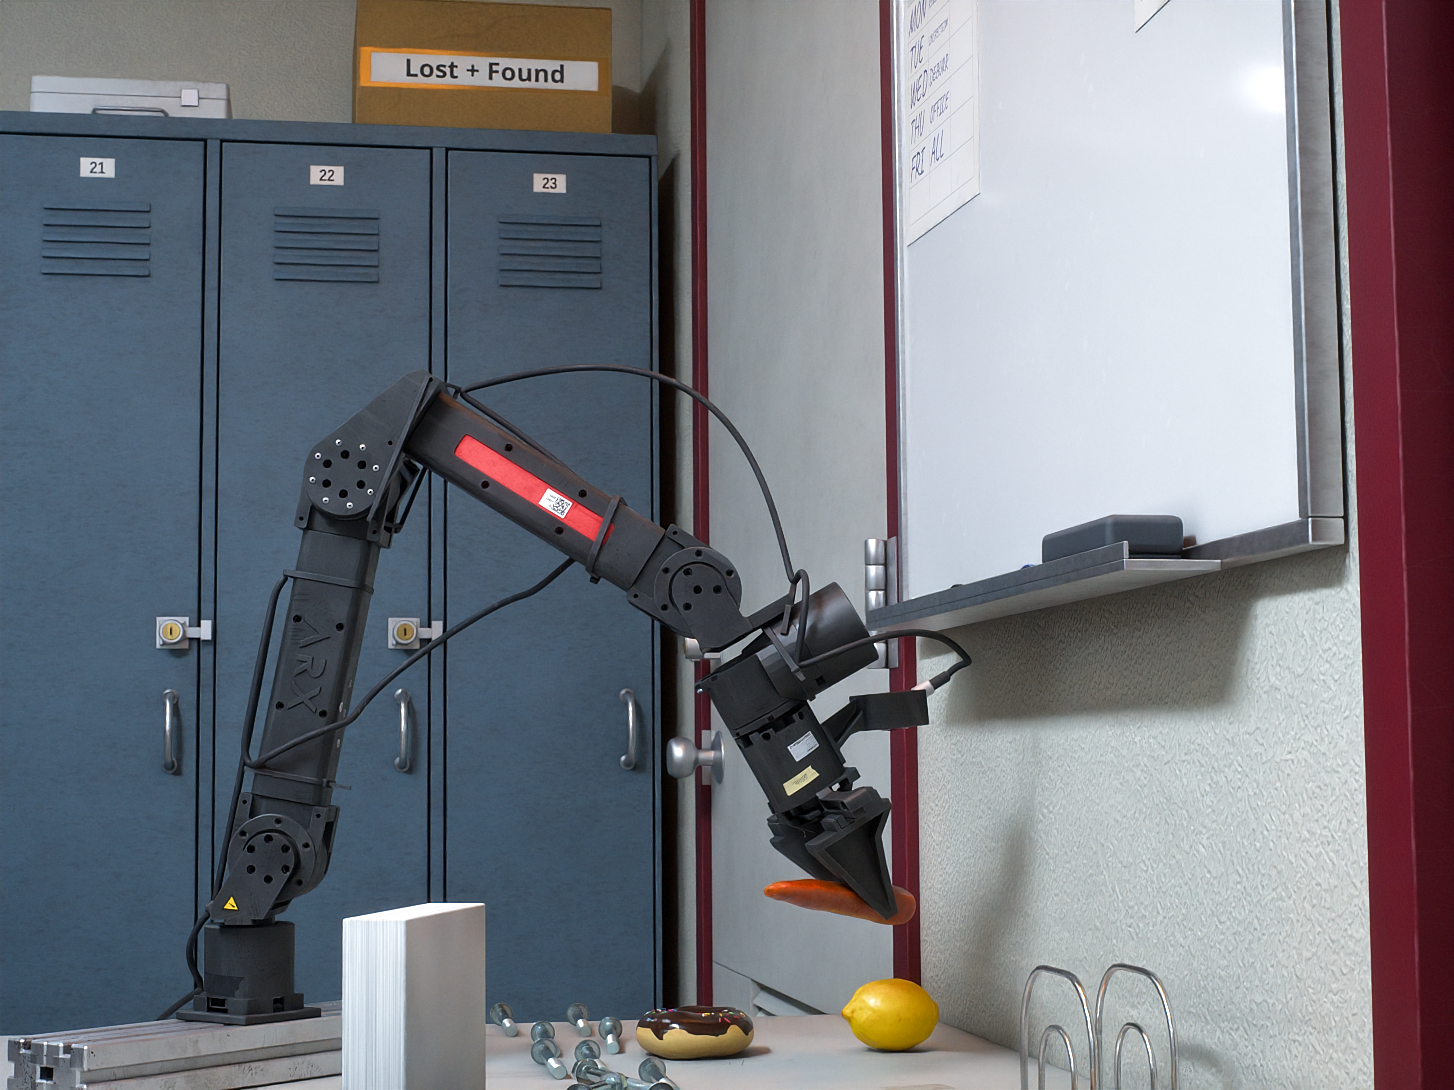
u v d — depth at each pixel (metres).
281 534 3.130
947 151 1.862
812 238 2.437
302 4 3.584
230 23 3.561
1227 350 1.301
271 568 3.123
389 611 3.147
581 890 3.160
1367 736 1.140
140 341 3.118
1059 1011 1.632
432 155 3.219
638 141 3.268
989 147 1.753
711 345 3.024
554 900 3.153
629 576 1.596
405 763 3.108
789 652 1.586
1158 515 1.340
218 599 3.107
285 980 1.582
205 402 3.129
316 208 3.176
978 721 1.832
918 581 1.943
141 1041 1.470
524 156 3.236
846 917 2.263
